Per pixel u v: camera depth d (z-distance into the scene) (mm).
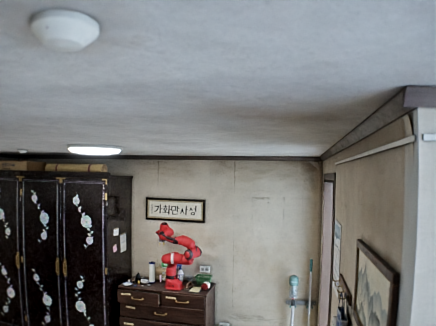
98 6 456
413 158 892
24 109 1219
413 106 850
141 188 4350
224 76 813
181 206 4238
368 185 1472
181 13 486
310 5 452
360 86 863
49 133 2006
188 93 991
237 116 1369
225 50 639
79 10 465
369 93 931
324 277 3583
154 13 485
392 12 453
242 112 1280
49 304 3869
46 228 3893
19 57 649
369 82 821
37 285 3903
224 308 4128
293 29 535
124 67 743
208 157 4189
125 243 4183
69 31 476
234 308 4107
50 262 3874
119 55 664
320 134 1887
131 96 1031
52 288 3864
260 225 4084
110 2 446
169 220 4252
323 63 697
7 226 4000
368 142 1482
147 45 613
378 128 1269
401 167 1001
